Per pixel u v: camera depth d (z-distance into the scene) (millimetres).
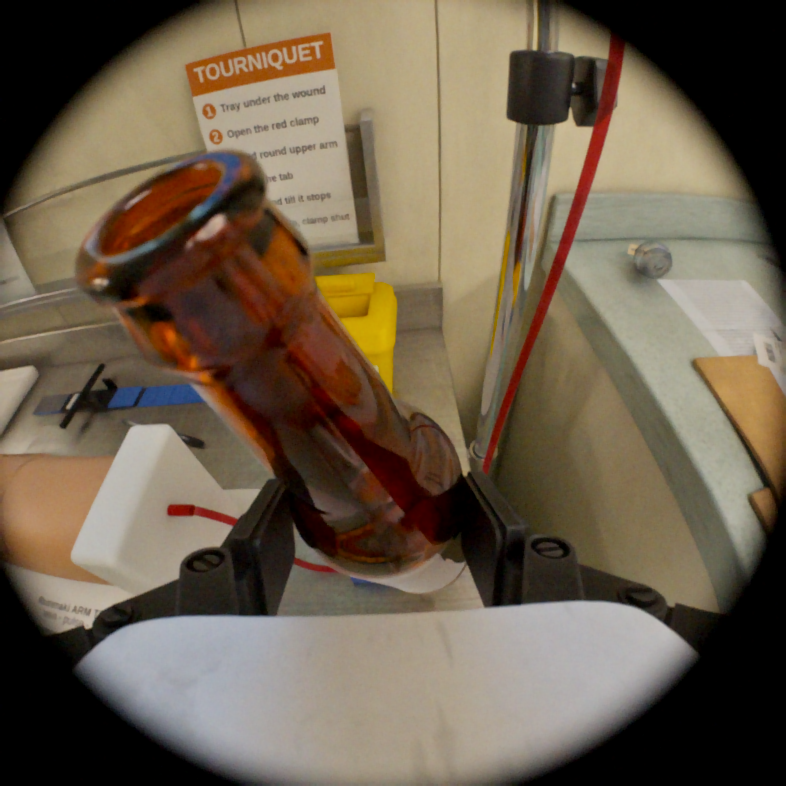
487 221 450
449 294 526
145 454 228
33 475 233
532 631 51
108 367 570
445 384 467
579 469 438
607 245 439
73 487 223
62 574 222
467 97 352
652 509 293
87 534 191
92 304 526
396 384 476
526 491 657
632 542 324
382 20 302
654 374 287
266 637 52
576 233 442
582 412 422
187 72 308
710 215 412
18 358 578
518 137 209
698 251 416
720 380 269
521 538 90
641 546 309
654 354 303
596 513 397
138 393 510
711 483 217
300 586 317
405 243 471
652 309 345
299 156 363
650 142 371
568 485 472
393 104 358
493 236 464
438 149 392
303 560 333
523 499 677
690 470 234
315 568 327
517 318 299
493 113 362
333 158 365
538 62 170
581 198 410
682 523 254
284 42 297
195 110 353
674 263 400
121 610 69
